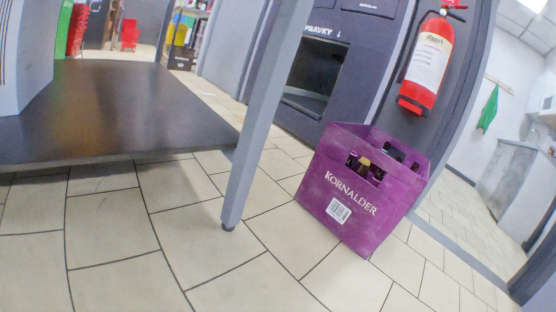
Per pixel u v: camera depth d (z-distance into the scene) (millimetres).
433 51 477
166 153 263
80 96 289
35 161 113
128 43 2436
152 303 215
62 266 160
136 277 241
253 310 275
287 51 277
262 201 577
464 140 2148
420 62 520
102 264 222
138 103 365
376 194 428
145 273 258
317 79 1639
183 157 635
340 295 344
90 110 262
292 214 565
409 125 706
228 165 691
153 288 240
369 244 436
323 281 374
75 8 653
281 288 335
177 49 1892
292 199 634
